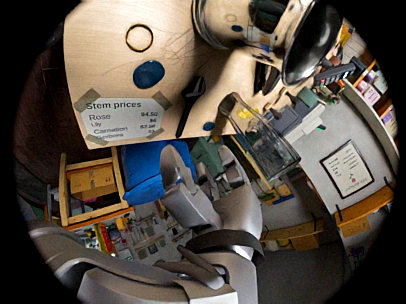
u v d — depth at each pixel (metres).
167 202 0.082
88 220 0.683
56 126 0.593
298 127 0.607
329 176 0.711
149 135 0.219
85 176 0.912
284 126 0.521
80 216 0.658
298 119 0.462
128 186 0.694
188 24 0.091
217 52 0.139
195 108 0.225
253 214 0.091
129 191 0.647
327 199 0.723
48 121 0.508
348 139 0.564
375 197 0.350
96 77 0.088
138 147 0.783
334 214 0.662
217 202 0.129
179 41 0.105
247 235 0.071
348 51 0.363
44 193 0.885
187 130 0.276
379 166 0.360
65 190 0.679
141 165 0.704
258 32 0.056
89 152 1.060
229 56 0.153
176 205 0.080
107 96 0.113
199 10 0.075
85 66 0.071
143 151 0.751
